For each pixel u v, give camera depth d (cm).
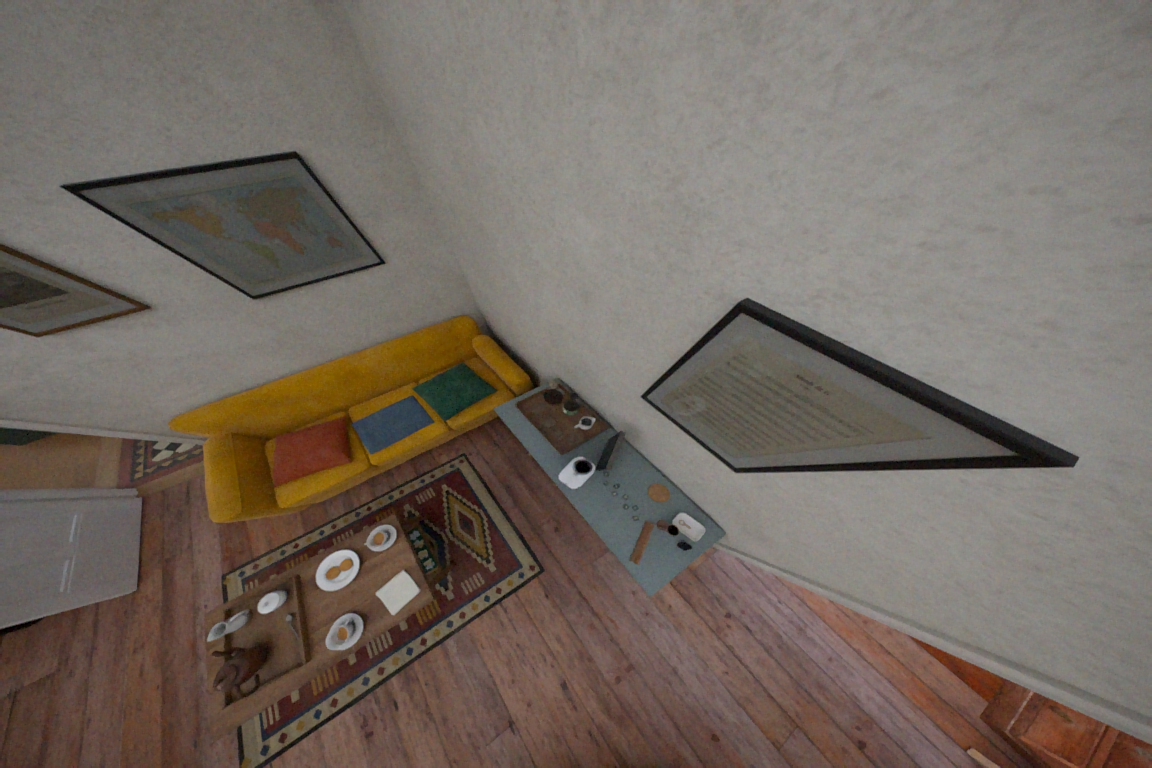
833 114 20.8
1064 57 14.1
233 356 128.4
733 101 24.6
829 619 138.4
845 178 22.5
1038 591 31.7
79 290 84.5
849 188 22.7
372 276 129.2
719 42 22.9
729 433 56.2
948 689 123.8
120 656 133.6
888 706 121.0
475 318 193.8
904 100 18.3
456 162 73.2
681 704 122.2
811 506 53.0
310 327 135.6
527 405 130.0
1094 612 28.8
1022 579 32.2
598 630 137.0
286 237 99.3
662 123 30.0
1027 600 33.3
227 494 127.1
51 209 70.6
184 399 134.4
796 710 120.7
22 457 195.3
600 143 37.3
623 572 151.1
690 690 124.6
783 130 23.4
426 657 132.1
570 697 123.8
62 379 102.6
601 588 147.0
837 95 20.2
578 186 45.4
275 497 141.4
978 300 21.3
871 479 39.0
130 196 74.3
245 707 95.4
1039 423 23.1
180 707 123.4
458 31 43.6
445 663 130.8
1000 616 37.4
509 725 119.1
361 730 118.8
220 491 127.2
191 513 171.8
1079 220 16.5
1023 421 23.7
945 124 17.7
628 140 34.1
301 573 118.2
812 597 143.7
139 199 75.6
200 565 155.4
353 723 120.0
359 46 72.5
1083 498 24.0
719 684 125.6
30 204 68.5
